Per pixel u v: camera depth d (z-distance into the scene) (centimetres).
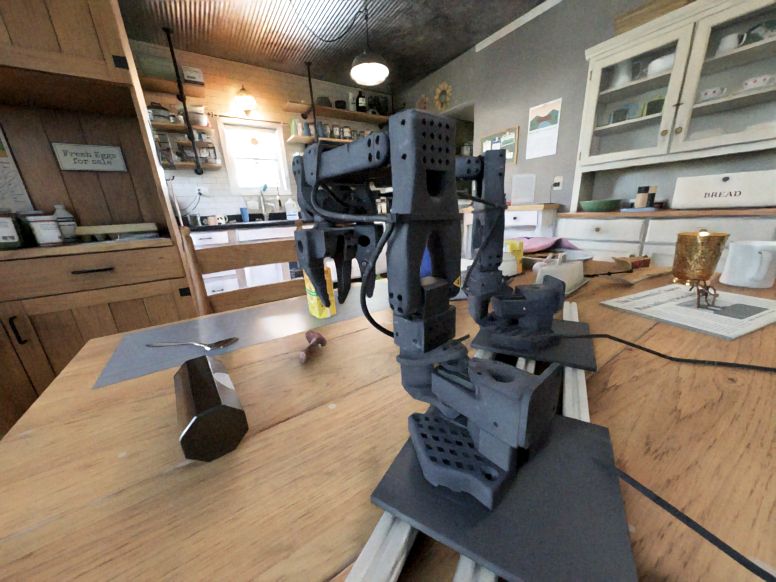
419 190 19.5
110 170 145.3
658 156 176.4
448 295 24.4
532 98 257.9
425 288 22.0
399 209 19.9
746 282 65.1
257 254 92.5
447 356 22.0
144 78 246.0
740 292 62.4
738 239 148.5
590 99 197.0
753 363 36.6
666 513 19.9
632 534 18.8
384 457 25.5
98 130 141.3
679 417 28.4
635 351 40.8
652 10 168.9
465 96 314.7
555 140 248.4
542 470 20.5
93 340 54.9
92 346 52.2
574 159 240.2
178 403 28.2
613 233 192.1
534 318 39.4
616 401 31.0
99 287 119.8
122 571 18.3
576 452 21.9
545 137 254.7
